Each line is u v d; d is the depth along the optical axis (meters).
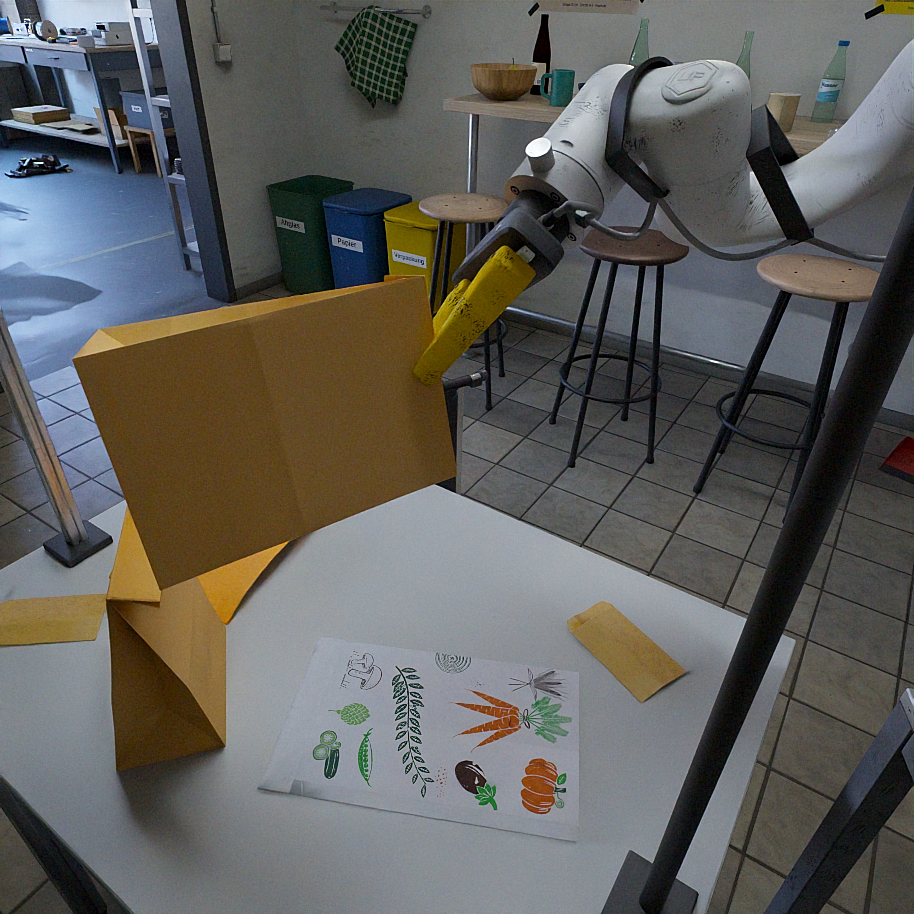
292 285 3.505
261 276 3.520
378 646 0.756
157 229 4.389
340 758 0.644
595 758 0.652
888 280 0.246
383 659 0.741
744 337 2.712
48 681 0.711
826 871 0.687
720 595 1.815
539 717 0.683
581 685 0.721
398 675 0.723
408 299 0.463
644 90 0.488
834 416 0.279
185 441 0.412
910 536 2.032
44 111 6.199
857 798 0.625
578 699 0.702
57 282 3.577
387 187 3.330
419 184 3.220
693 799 0.438
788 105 1.936
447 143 3.038
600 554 1.937
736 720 0.387
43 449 0.792
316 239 3.282
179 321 0.456
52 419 2.469
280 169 3.395
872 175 0.472
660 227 0.563
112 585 0.530
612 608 0.807
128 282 3.606
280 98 3.255
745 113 0.464
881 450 2.418
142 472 0.403
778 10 2.169
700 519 2.078
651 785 0.631
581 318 2.235
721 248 2.602
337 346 0.446
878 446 2.439
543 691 0.710
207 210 3.159
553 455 2.347
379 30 2.889
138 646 0.597
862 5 2.052
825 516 0.301
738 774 0.642
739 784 0.634
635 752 0.658
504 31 2.672
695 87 0.457
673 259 1.909
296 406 0.441
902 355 0.258
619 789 0.627
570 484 2.212
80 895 1.100
